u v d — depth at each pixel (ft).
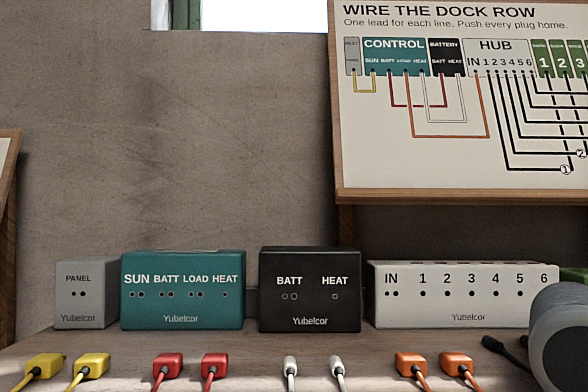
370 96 2.021
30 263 2.312
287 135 2.358
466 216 2.376
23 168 2.320
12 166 2.135
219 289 1.935
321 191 2.357
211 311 1.933
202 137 2.346
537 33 2.181
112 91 2.341
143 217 2.333
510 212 2.382
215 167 2.346
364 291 2.200
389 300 1.969
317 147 2.361
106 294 1.969
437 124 1.974
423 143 1.937
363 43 2.132
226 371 1.399
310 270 1.897
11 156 2.143
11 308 2.250
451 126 1.972
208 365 1.370
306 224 2.352
